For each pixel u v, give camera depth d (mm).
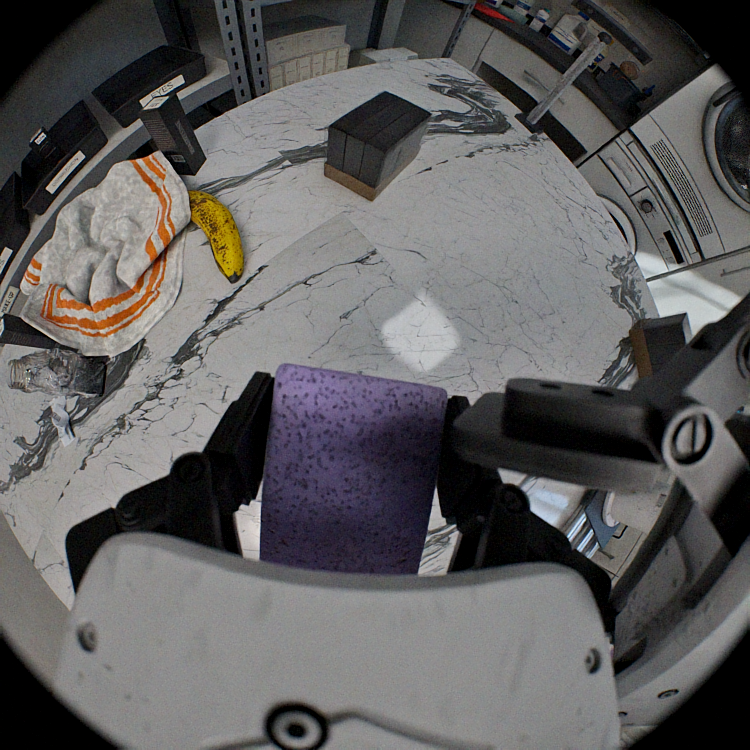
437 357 290
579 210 365
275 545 74
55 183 169
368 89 300
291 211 269
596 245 366
